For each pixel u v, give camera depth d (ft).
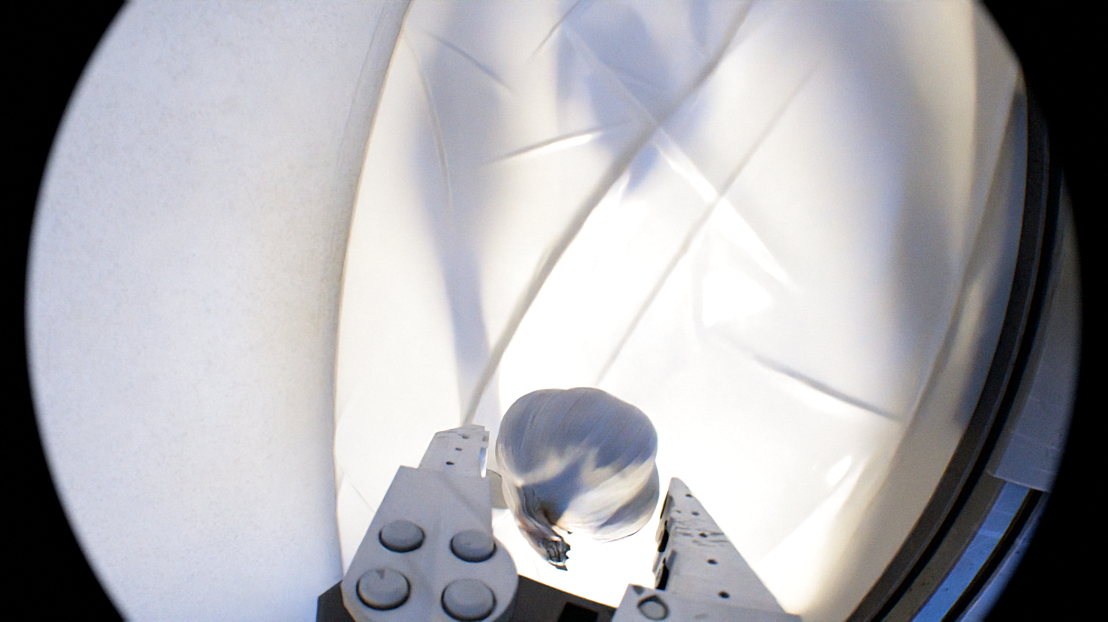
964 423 0.323
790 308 0.463
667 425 0.566
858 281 0.410
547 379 0.674
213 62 0.496
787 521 0.465
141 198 0.471
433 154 0.785
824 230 0.430
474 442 0.330
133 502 0.528
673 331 0.554
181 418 0.654
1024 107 0.229
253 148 0.664
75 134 0.304
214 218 0.638
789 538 0.461
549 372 0.670
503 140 0.691
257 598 0.909
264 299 0.814
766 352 0.484
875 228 0.391
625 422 0.280
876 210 0.387
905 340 0.376
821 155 0.419
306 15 0.620
